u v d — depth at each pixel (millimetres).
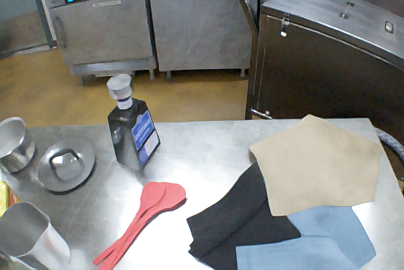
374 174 478
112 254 404
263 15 1057
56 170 521
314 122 573
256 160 503
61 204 472
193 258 408
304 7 1027
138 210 459
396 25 995
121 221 453
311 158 516
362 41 862
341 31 894
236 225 418
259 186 452
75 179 501
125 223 451
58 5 1603
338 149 530
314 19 944
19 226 364
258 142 548
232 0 1661
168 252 416
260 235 419
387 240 395
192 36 1859
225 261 401
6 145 569
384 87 908
